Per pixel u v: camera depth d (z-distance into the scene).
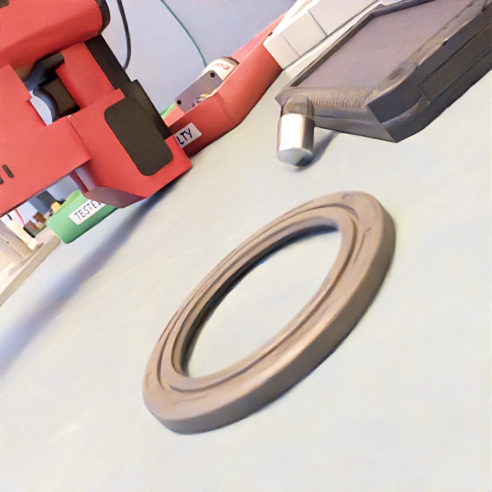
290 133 0.248
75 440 0.200
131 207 0.494
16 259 0.653
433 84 0.194
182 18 0.871
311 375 0.135
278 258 0.199
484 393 0.098
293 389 0.136
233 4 0.832
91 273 0.398
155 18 0.886
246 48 0.564
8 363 0.362
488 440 0.090
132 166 0.415
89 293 0.356
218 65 0.515
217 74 0.484
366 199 0.169
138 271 0.315
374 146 0.217
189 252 0.277
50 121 1.083
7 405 0.291
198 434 0.149
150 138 0.424
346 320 0.136
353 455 0.107
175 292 0.246
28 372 0.312
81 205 0.546
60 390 0.252
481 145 0.162
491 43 0.194
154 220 0.388
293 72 0.397
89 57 0.415
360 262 0.144
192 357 0.186
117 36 0.926
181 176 0.444
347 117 0.230
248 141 0.375
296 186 0.243
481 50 0.194
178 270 0.267
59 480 0.184
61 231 0.573
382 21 0.294
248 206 0.268
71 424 0.214
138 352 0.223
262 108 0.428
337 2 0.362
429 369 0.111
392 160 0.196
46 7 0.381
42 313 0.409
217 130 0.449
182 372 0.171
